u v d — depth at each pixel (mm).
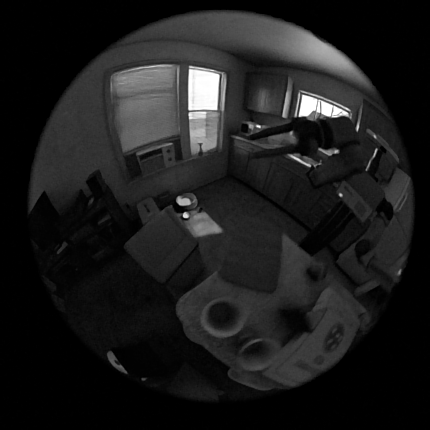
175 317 731
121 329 421
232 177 2463
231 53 696
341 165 150
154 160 1176
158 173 1417
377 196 174
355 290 613
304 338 120
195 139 1536
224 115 1516
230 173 2367
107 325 357
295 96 1040
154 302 800
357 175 268
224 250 1309
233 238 415
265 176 1724
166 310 768
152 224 515
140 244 454
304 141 165
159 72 575
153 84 657
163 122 1070
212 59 714
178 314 224
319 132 136
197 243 695
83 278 611
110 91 366
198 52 548
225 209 1780
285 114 1260
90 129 464
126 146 932
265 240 412
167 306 798
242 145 1773
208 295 277
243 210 1785
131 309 659
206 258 1225
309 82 703
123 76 347
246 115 1788
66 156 339
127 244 413
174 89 851
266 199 2010
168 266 526
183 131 1300
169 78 707
